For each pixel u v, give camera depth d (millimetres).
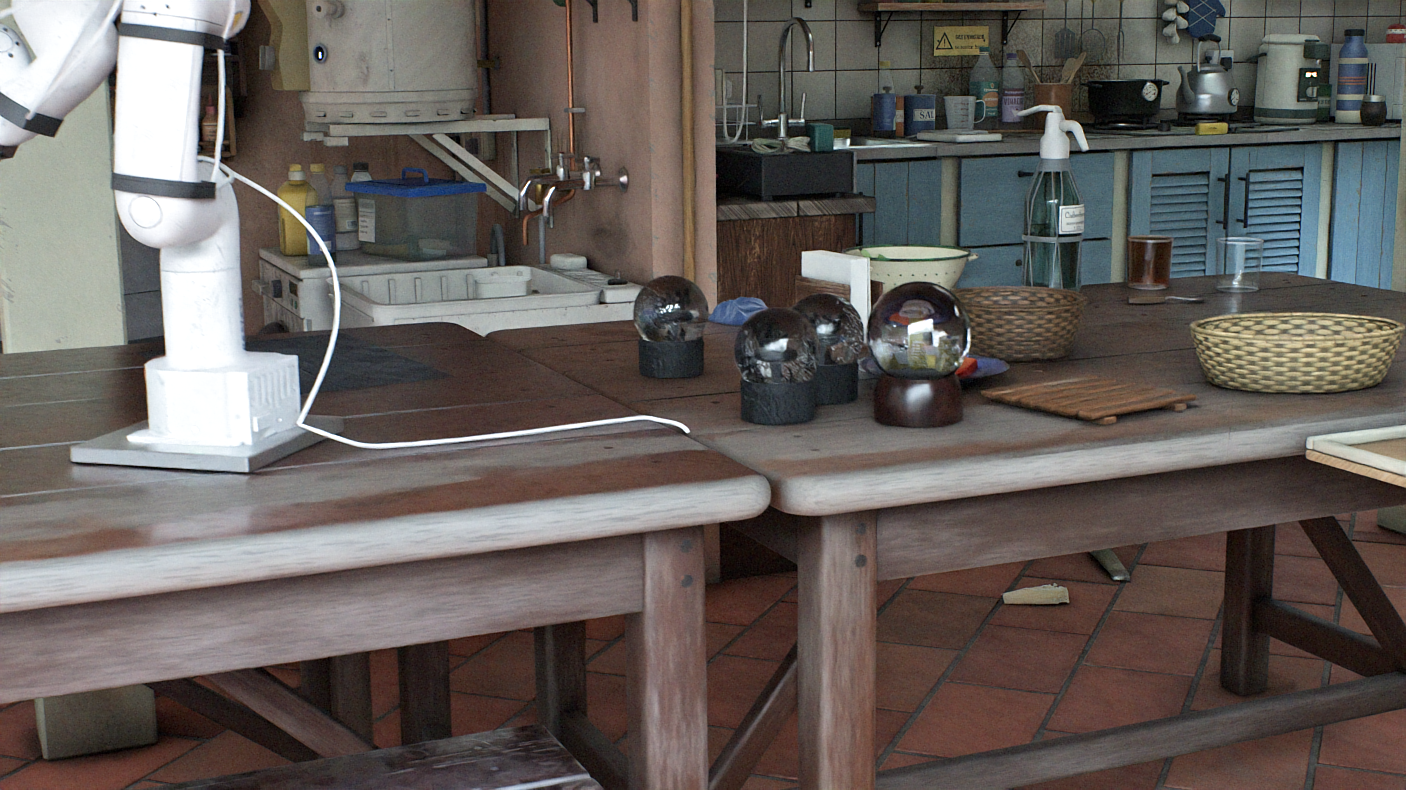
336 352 2492
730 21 5437
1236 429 2022
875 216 5084
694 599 1795
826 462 1889
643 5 3828
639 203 3950
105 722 3154
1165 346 2556
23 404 2167
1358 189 5762
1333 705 2852
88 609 1570
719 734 3220
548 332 2743
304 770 1936
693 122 3854
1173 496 2060
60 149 2961
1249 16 6187
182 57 1716
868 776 1951
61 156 2963
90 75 1828
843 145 5495
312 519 1630
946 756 3115
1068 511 2005
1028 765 2632
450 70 4280
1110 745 2686
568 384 2248
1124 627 3773
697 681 1813
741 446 1967
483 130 4377
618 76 3997
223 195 1845
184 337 1865
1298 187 5668
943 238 5208
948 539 1949
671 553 1776
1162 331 2684
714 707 3350
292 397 1931
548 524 1664
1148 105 5640
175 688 2601
